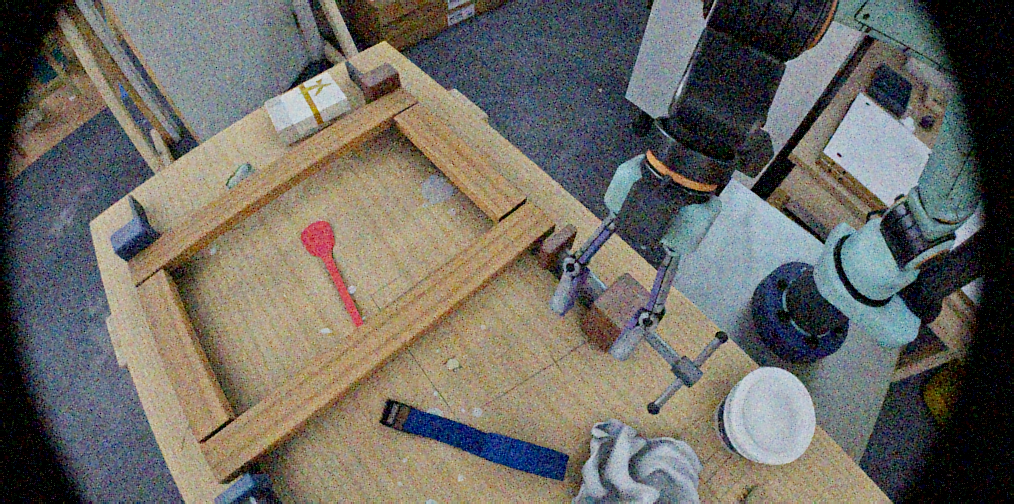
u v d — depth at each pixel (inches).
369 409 17.49
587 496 15.12
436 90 27.13
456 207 22.61
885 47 46.35
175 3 42.89
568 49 75.38
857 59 79.68
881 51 45.66
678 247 8.09
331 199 22.87
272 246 21.40
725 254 28.14
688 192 7.58
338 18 60.14
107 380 44.65
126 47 81.55
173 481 39.43
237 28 54.41
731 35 6.24
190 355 16.14
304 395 15.55
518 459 14.25
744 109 6.33
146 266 18.19
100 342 47.13
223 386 17.71
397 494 15.79
